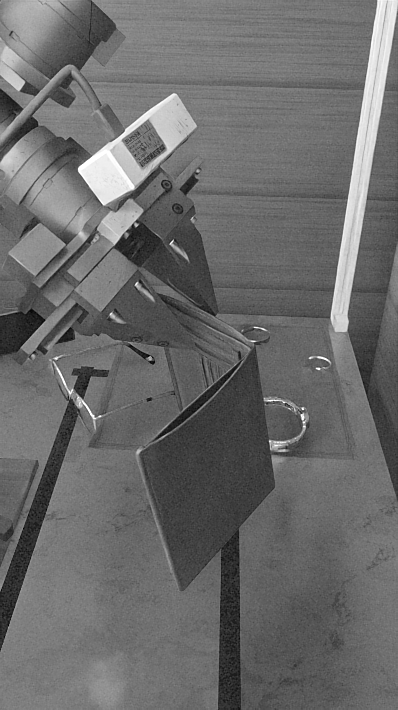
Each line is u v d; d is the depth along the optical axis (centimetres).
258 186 96.8
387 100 90.0
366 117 78.2
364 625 51.9
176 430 35.1
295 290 105.6
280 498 63.6
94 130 93.1
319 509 62.5
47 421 72.9
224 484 41.3
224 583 55.0
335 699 46.7
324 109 90.8
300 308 107.3
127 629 51.1
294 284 105.1
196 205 98.6
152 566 56.3
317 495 64.1
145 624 51.5
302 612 52.8
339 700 46.7
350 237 86.3
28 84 38.7
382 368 106.8
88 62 88.4
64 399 76.5
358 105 90.4
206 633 50.9
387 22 73.2
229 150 94.1
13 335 83.3
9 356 84.1
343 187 96.6
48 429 71.8
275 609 52.9
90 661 48.7
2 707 45.6
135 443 70.0
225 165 95.3
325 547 58.6
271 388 79.3
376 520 61.5
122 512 61.6
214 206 98.6
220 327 42.9
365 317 107.9
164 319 42.4
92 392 77.9
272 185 96.7
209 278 45.4
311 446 70.3
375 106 77.6
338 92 89.6
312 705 46.3
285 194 97.3
